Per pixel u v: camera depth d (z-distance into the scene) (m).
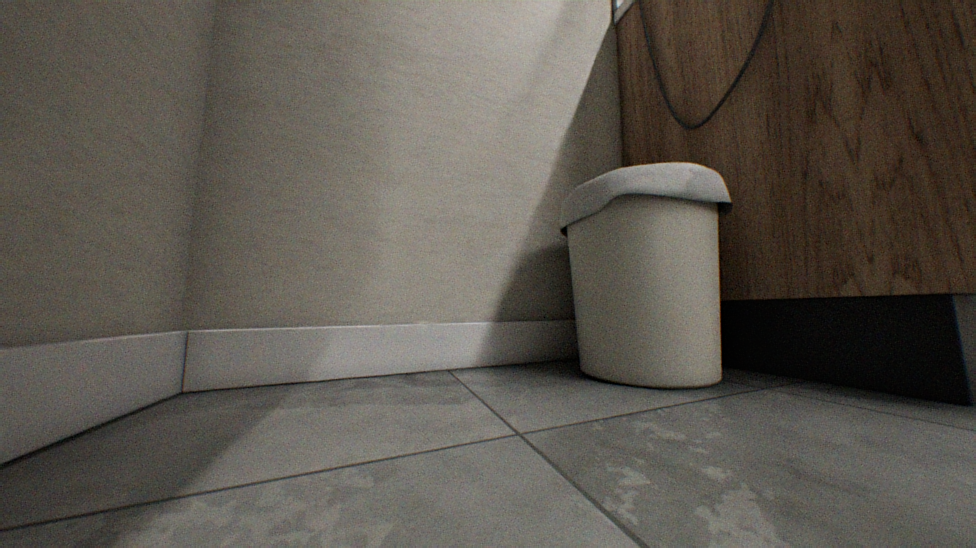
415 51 0.493
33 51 0.196
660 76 0.563
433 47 0.506
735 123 0.439
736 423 0.228
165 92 0.312
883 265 0.304
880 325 0.308
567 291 0.555
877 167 0.310
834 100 0.342
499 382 0.366
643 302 0.335
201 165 0.370
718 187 0.343
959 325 0.268
